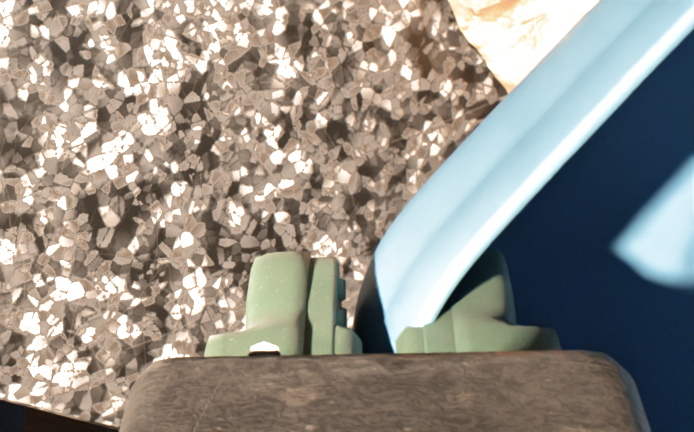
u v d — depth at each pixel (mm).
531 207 204
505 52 266
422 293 165
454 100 280
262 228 272
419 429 86
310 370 93
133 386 97
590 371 89
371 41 273
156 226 265
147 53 259
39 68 253
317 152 273
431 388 90
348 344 162
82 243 261
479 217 164
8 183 254
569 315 209
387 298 177
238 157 268
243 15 263
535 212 204
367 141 276
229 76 264
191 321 270
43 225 258
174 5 259
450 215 173
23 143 254
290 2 266
